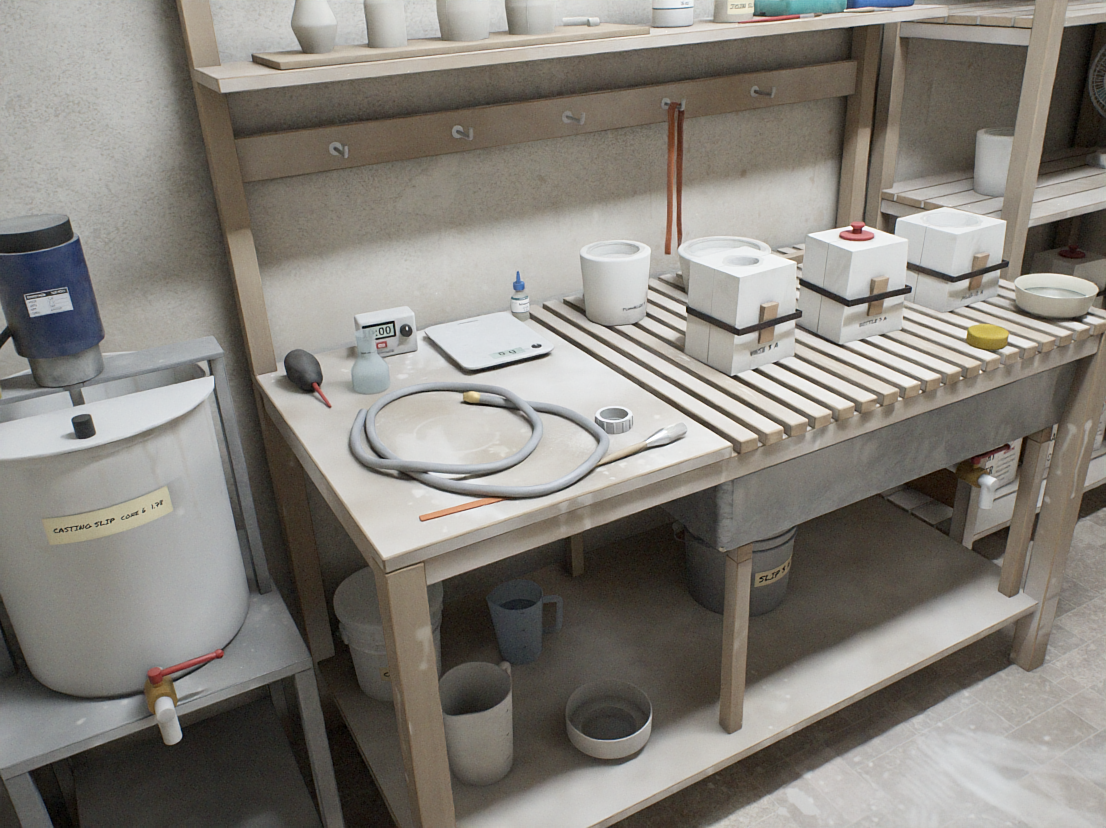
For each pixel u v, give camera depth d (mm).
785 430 1406
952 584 2038
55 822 1798
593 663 1864
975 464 1780
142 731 1850
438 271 1798
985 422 1696
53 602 1286
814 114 2100
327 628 1887
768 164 2089
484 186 1780
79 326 1257
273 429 1678
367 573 1838
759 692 1773
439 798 1319
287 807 1638
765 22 1706
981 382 1586
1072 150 2493
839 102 2122
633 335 1731
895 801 1758
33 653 1355
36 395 1270
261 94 1533
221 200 1505
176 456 1295
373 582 1810
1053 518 1892
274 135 1525
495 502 1230
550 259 1907
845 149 2144
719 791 1796
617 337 1725
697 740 1674
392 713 1766
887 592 2023
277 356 1706
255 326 1605
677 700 1764
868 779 1806
